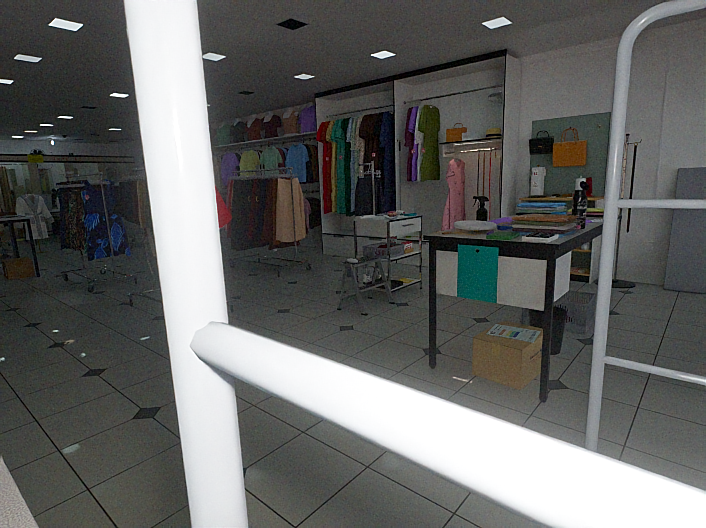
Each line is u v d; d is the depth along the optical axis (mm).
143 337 3359
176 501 1592
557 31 4034
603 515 92
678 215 4085
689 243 4036
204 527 230
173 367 215
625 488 93
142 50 183
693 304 3694
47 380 2651
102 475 1751
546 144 4722
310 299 4279
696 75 3905
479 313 3655
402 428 127
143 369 2762
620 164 1026
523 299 2193
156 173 194
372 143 6025
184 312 206
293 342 3139
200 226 203
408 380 2483
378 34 3942
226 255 7151
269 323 3586
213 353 195
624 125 1009
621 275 4582
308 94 6514
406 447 125
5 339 3421
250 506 1554
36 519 1528
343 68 5086
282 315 3791
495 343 2382
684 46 3926
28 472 1786
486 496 112
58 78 5085
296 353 169
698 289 4003
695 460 1715
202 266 206
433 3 3287
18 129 9063
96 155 12331
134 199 3835
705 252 3961
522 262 2164
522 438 110
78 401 2373
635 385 2333
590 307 3162
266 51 4331
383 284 3961
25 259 5953
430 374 2550
